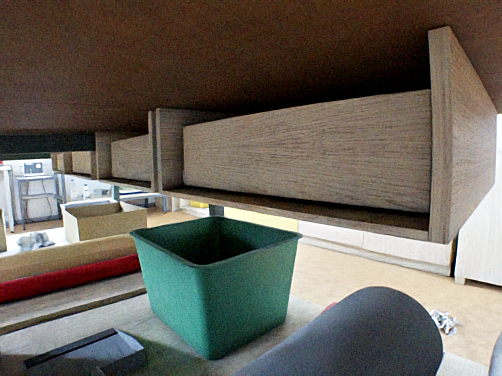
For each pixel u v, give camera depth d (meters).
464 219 0.238
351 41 0.217
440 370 0.560
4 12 0.142
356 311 0.468
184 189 0.521
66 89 0.327
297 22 0.186
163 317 0.811
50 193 3.195
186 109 0.548
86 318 0.823
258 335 0.742
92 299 0.949
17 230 2.967
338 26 0.190
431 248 1.627
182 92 0.399
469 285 1.453
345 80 0.345
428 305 1.300
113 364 0.571
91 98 0.392
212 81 0.346
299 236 0.784
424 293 1.425
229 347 0.672
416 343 0.418
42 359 0.613
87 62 0.242
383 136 0.260
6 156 1.728
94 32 0.182
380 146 0.263
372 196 0.273
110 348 0.679
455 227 0.205
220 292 0.624
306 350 0.374
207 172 0.479
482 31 0.180
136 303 0.937
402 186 0.250
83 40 0.193
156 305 0.834
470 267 1.430
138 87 0.353
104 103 0.436
